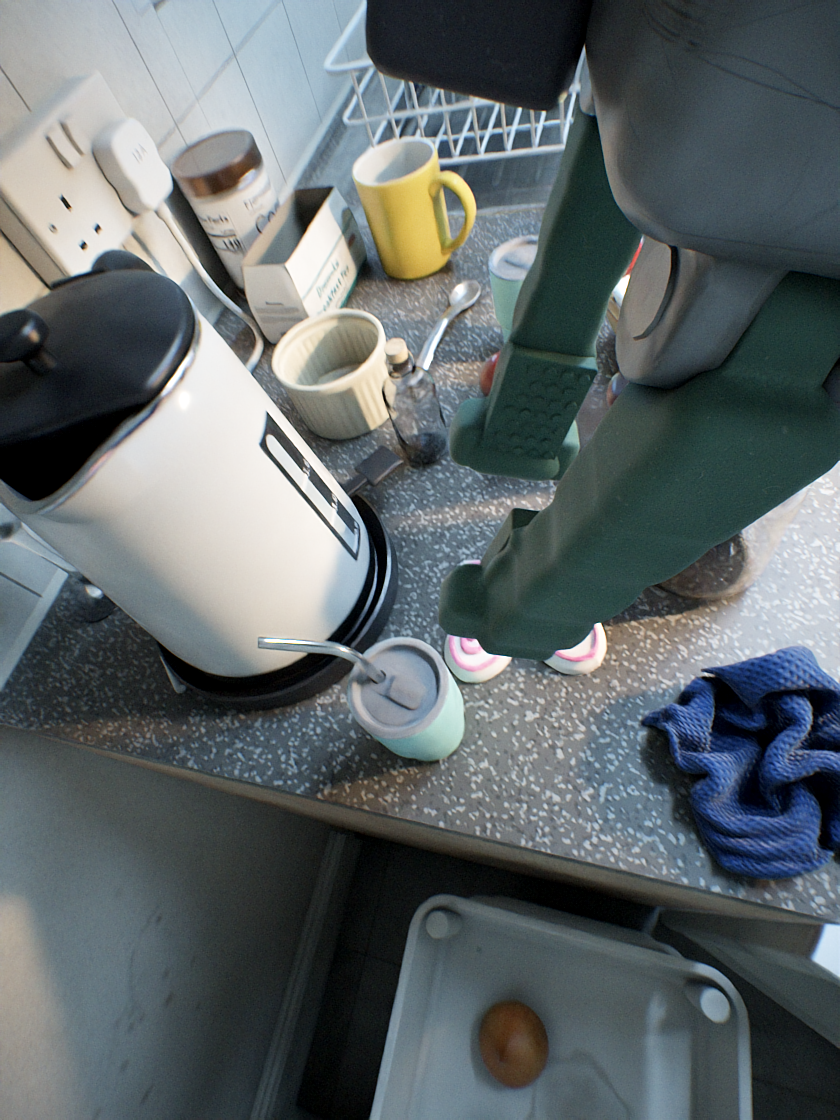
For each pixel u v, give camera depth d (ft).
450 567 1.321
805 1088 2.863
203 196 1.732
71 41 1.464
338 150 2.471
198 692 1.219
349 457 1.566
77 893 1.764
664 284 0.183
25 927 1.606
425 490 1.450
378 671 0.934
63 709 1.359
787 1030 2.981
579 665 1.113
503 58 0.184
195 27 1.852
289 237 1.914
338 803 1.129
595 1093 1.683
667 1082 1.662
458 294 1.792
